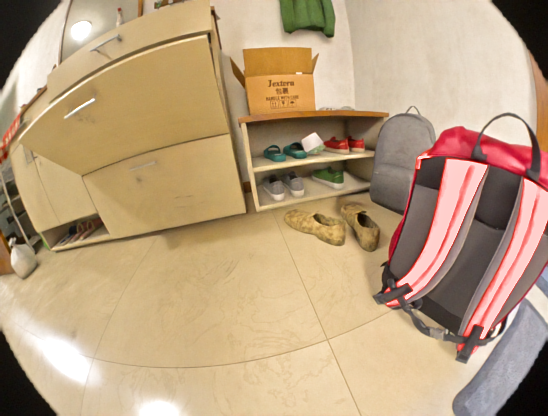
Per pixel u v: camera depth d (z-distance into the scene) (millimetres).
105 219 600
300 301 367
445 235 190
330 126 989
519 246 87
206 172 637
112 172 529
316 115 618
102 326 279
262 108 623
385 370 196
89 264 518
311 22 616
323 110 614
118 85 256
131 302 369
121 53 294
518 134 179
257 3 569
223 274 469
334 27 645
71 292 359
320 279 418
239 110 856
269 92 598
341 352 248
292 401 182
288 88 601
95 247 646
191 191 656
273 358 256
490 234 137
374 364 212
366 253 476
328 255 495
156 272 486
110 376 171
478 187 137
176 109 408
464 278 178
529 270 72
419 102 533
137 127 411
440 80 394
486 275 131
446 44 285
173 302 380
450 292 203
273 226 683
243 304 374
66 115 212
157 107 375
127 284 432
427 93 477
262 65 536
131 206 613
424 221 234
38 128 181
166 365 231
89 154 407
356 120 895
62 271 455
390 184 612
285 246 560
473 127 341
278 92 603
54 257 552
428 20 283
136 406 136
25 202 374
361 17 579
